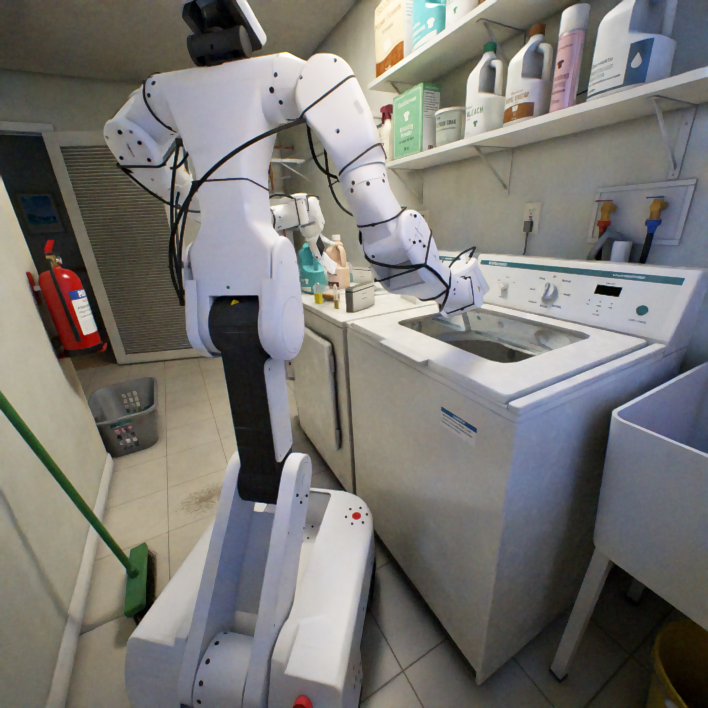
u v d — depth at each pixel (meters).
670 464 0.578
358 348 1.123
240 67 0.597
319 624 0.777
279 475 0.837
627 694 0.917
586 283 1.008
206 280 0.710
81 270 4.055
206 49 0.626
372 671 0.994
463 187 1.571
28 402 1.185
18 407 1.113
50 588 1.045
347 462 1.458
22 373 1.192
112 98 2.832
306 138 2.937
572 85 0.919
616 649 1.013
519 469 0.665
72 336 1.515
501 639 0.899
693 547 0.580
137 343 3.349
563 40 0.899
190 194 0.523
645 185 0.985
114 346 3.326
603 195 1.086
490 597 0.789
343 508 1.089
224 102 0.612
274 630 0.730
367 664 1.010
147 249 3.065
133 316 3.262
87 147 2.748
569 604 1.093
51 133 2.671
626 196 1.034
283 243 0.687
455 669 0.988
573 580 1.038
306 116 0.574
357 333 1.106
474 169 1.497
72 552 1.238
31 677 0.865
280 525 0.793
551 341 1.030
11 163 3.561
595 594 0.794
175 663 0.745
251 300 0.720
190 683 0.707
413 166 1.665
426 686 0.955
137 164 0.734
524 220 1.338
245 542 0.904
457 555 0.870
